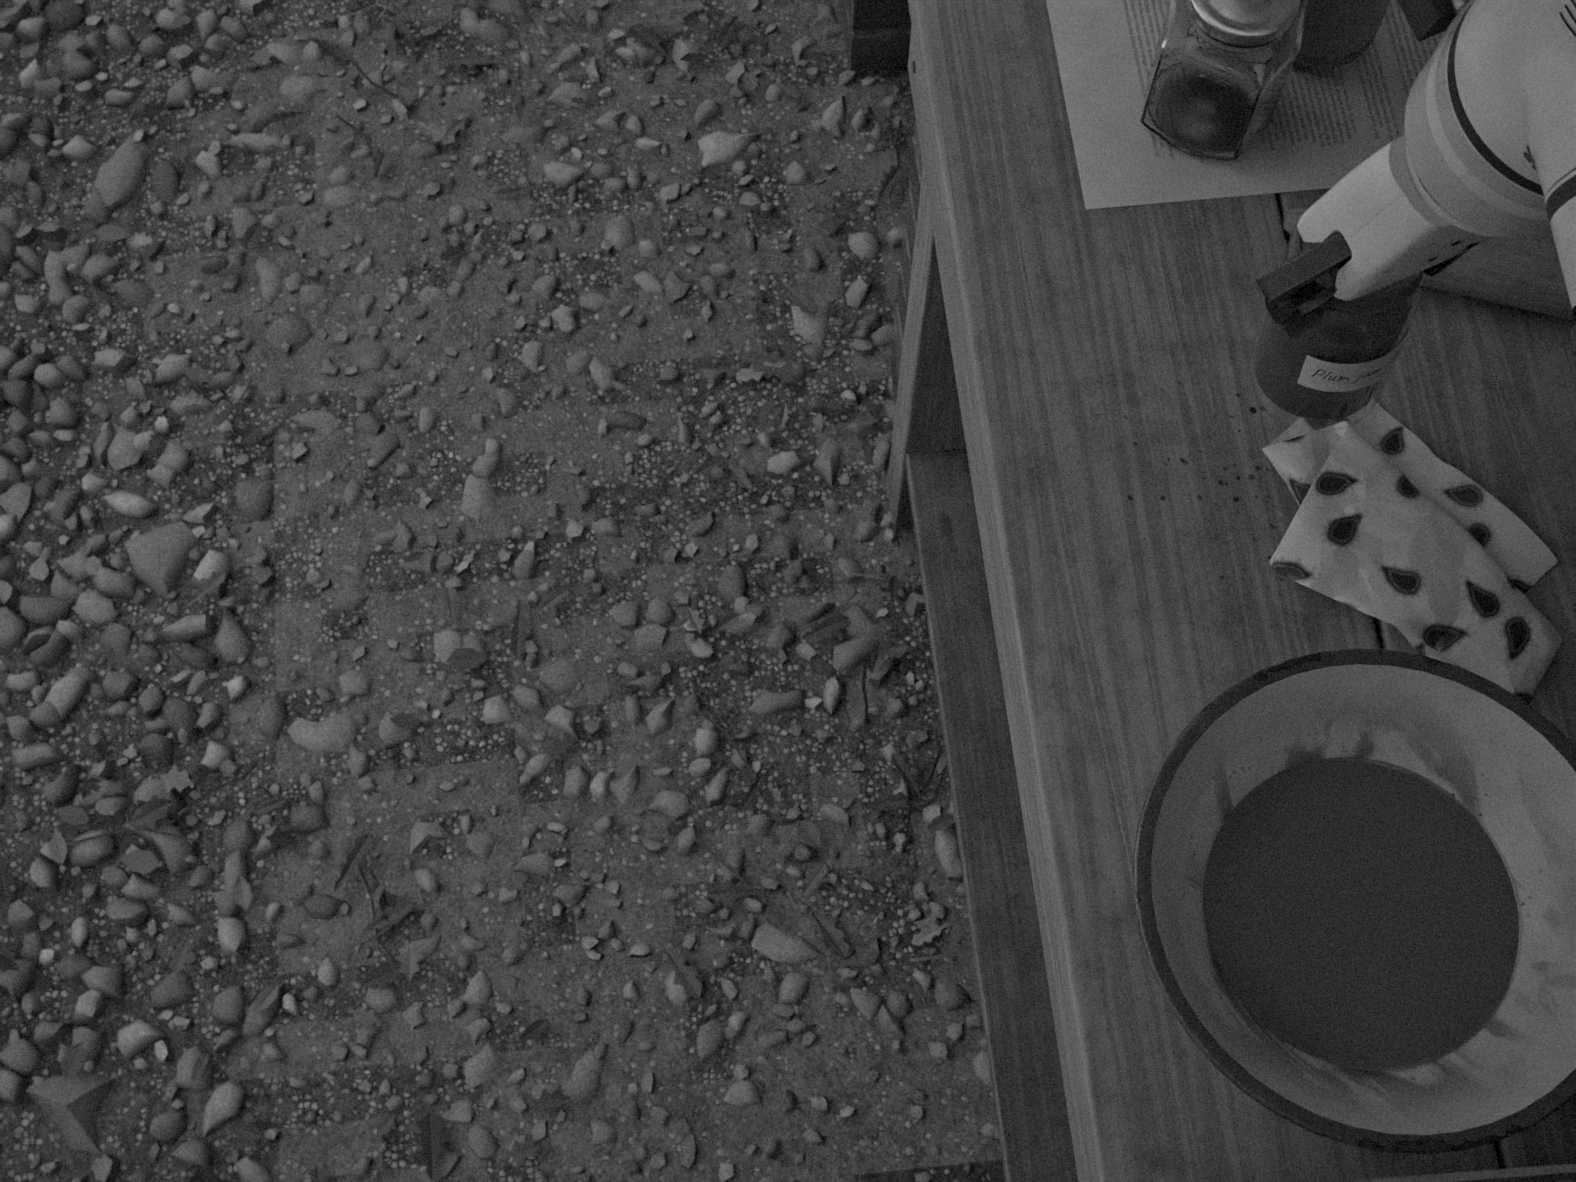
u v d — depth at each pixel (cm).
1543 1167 90.8
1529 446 114.7
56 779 196.3
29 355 216.6
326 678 200.9
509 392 212.6
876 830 194.3
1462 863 102.1
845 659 200.9
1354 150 122.3
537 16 232.0
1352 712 102.9
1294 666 100.6
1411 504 110.9
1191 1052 101.7
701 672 201.2
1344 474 112.2
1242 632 110.4
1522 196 75.0
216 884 193.8
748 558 206.0
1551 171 68.4
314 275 217.8
